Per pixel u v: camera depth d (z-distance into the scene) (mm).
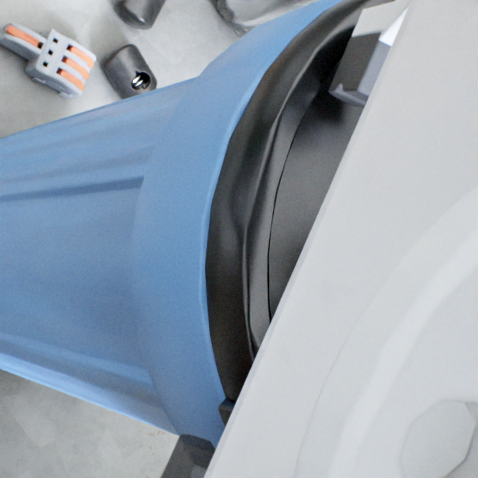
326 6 187
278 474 102
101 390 266
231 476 114
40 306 272
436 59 106
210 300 173
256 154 166
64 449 441
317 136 177
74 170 255
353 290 103
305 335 110
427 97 105
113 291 227
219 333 171
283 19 199
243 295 163
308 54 171
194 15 473
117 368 237
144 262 193
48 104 437
